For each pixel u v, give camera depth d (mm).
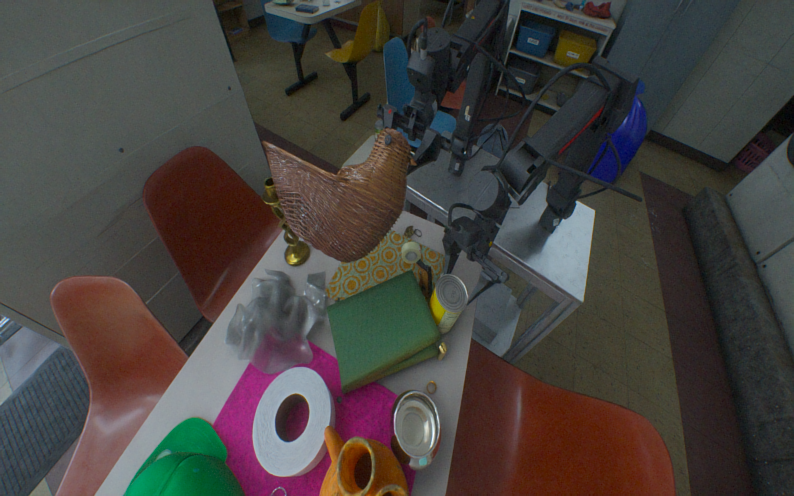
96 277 515
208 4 741
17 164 499
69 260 639
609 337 1389
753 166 2461
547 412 676
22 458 918
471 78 699
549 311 766
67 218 610
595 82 426
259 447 390
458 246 544
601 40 2341
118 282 519
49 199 567
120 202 710
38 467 911
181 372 496
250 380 494
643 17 2003
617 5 2263
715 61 2076
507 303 1187
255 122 2382
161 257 872
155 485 315
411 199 891
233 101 922
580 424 569
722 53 2023
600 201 2040
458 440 721
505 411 762
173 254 754
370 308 524
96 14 537
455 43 504
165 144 770
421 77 395
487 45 634
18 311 569
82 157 601
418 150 434
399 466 368
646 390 1238
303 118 2458
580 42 2536
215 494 340
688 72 2020
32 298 588
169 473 327
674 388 1248
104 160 645
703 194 1877
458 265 680
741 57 1963
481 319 1136
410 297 542
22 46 451
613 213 1970
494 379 806
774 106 1985
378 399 491
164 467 331
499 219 469
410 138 472
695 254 1780
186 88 770
